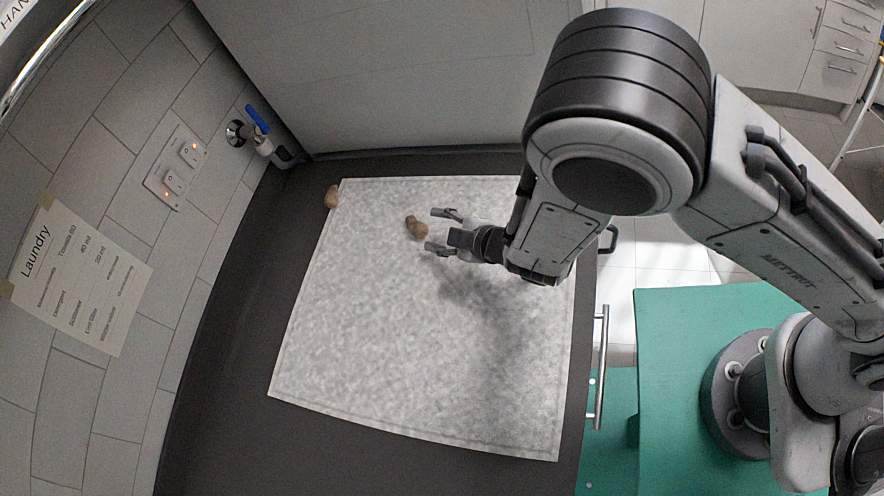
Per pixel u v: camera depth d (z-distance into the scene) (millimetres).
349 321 581
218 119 610
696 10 1255
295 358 574
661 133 103
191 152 550
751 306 465
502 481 423
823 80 1244
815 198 117
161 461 479
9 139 262
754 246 138
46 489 267
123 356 450
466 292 553
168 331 533
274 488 482
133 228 471
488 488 423
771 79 1386
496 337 511
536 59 493
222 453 527
